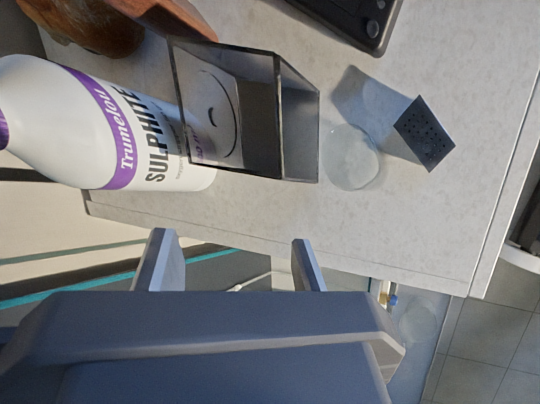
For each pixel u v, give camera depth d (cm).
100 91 19.3
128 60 26.4
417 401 120.6
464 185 27.7
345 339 9.9
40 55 27.6
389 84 24.8
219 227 32.7
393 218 29.9
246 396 7.7
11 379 6.8
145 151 22.0
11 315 26.3
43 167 18.9
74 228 33.2
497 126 25.3
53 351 6.7
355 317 10.5
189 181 27.4
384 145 27.0
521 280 115.9
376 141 26.9
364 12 21.7
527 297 118.9
